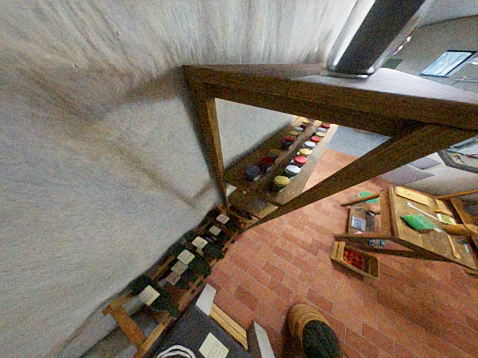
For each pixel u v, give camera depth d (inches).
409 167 71.14
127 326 17.09
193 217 25.68
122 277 18.29
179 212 19.24
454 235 39.49
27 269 7.86
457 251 36.05
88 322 18.99
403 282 52.79
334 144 136.46
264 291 48.35
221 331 28.99
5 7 3.40
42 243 7.60
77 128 5.78
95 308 17.94
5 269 7.00
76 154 6.30
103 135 6.64
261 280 50.67
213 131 11.18
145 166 9.72
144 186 10.86
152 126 8.28
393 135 5.72
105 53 5.10
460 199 83.99
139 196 11.12
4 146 4.66
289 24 12.32
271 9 9.75
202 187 20.05
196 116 10.51
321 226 68.60
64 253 9.07
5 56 3.76
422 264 58.01
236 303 45.61
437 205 47.23
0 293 7.55
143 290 20.95
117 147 7.48
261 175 22.90
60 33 4.17
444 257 35.08
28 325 10.65
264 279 50.95
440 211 44.35
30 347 12.57
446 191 84.30
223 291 47.69
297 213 73.40
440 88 5.94
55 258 8.79
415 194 50.06
